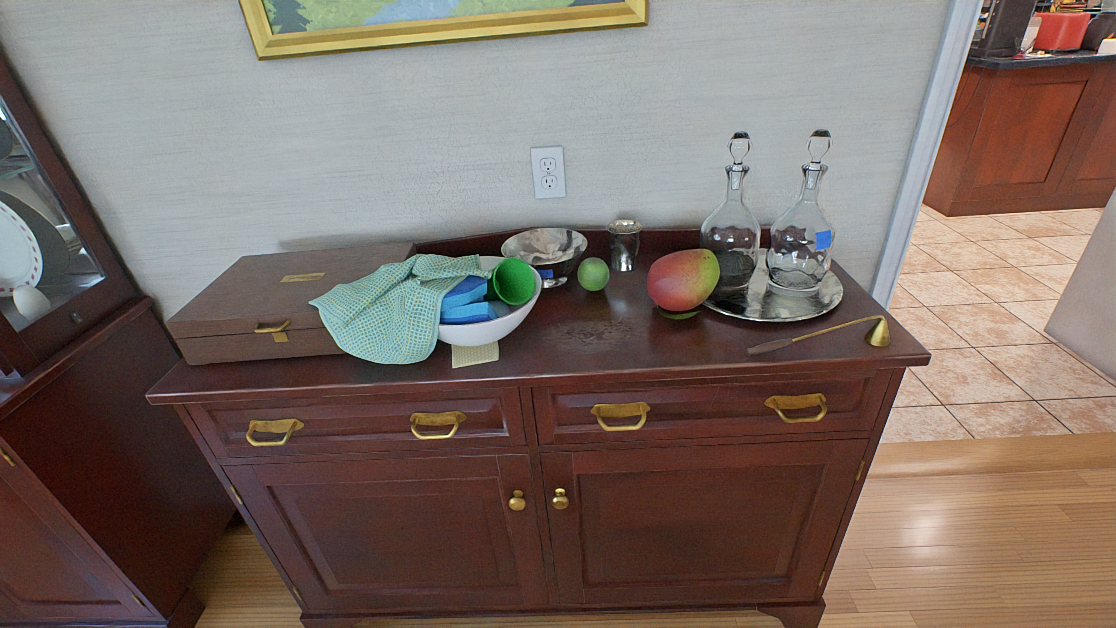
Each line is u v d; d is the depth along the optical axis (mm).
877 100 1029
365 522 1058
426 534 1076
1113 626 1191
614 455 940
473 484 997
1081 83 2798
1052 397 1835
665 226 1180
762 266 1066
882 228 1174
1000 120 2910
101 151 1107
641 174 1117
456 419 878
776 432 903
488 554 1110
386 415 898
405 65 1009
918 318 2317
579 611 1211
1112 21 2765
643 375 814
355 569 1149
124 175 1135
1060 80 2785
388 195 1151
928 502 1515
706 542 1076
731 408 876
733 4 945
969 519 1457
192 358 905
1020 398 1843
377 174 1126
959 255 2789
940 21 953
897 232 1161
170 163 1119
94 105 1057
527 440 923
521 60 1001
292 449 946
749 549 1087
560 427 913
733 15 955
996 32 2792
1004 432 1716
